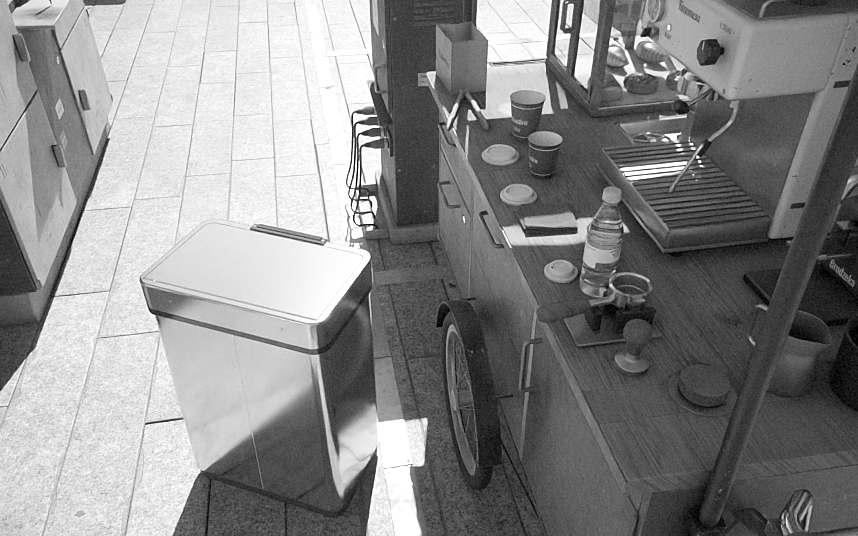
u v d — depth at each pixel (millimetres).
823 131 1373
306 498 2079
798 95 1379
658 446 1119
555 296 1413
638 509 1151
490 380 1853
